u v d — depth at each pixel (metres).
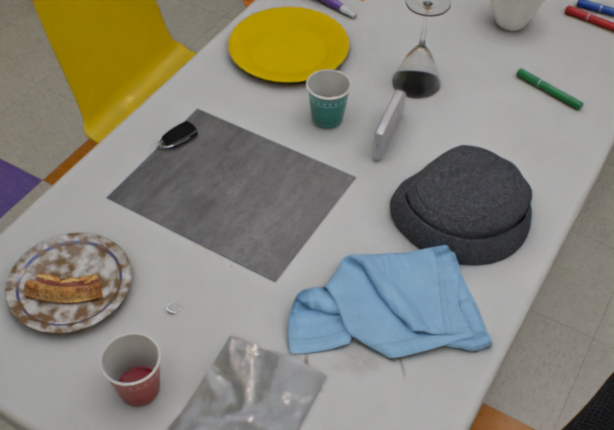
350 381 1.104
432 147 1.394
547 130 1.422
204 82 1.499
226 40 1.579
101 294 1.177
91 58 1.796
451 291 1.191
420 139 1.406
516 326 1.165
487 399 1.905
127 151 1.383
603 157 1.385
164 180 1.338
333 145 1.395
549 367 1.961
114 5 1.820
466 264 1.230
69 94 2.584
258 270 1.221
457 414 1.073
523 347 1.997
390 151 1.387
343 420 1.067
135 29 1.890
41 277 1.192
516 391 1.919
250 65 1.515
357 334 1.133
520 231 1.230
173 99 1.468
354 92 1.483
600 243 2.208
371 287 1.187
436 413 1.074
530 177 1.350
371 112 1.449
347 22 1.618
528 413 1.883
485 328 1.158
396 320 1.150
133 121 1.430
